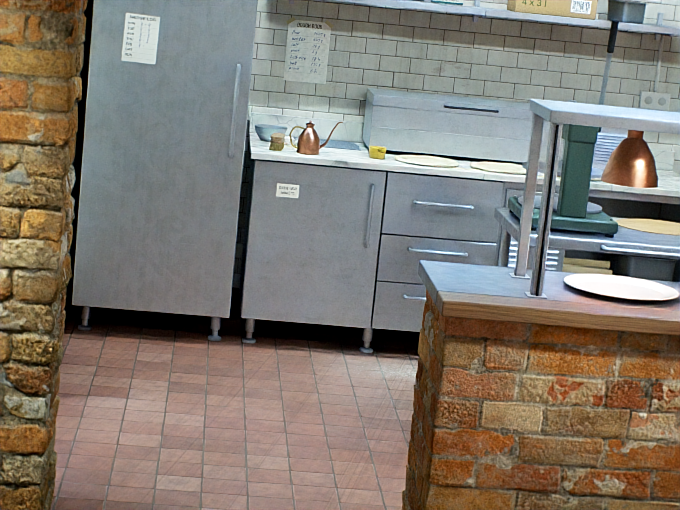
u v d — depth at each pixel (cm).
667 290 492.3
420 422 494.2
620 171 474.6
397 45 841.6
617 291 486.8
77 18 447.3
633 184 473.3
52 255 447.6
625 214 858.5
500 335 461.5
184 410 669.3
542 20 811.6
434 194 775.1
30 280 447.9
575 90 851.4
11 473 457.5
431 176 773.5
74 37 443.6
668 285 508.6
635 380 466.7
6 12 436.1
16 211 445.1
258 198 769.7
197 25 751.5
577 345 463.8
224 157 763.1
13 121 440.3
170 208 765.8
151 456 607.2
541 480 469.6
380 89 836.7
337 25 837.8
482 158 811.5
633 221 665.2
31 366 453.7
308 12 835.7
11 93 438.9
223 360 754.2
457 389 463.7
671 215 838.8
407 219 776.4
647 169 474.6
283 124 840.9
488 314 454.7
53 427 470.2
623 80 852.1
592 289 486.0
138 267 769.8
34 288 448.4
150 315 827.1
